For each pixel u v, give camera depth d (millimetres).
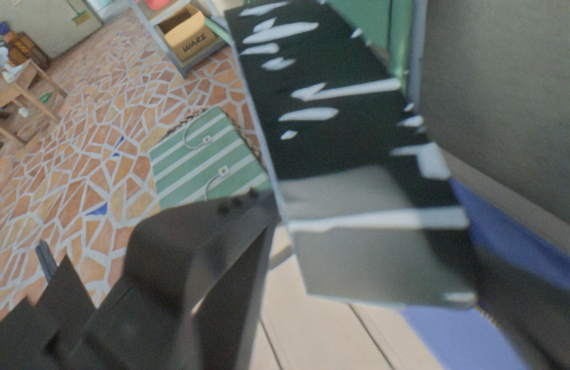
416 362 204
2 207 1500
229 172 556
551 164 320
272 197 98
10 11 3408
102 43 3064
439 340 204
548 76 267
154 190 1023
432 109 442
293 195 70
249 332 65
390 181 63
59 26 3632
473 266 58
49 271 434
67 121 1929
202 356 61
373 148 65
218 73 1397
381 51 465
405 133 64
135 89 1750
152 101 1526
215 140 647
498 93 324
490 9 276
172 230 62
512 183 390
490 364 187
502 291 55
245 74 87
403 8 306
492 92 330
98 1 4910
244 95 1164
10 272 1090
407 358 207
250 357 63
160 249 56
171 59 1449
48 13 3535
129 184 1117
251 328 66
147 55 2086
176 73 1630
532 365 51
